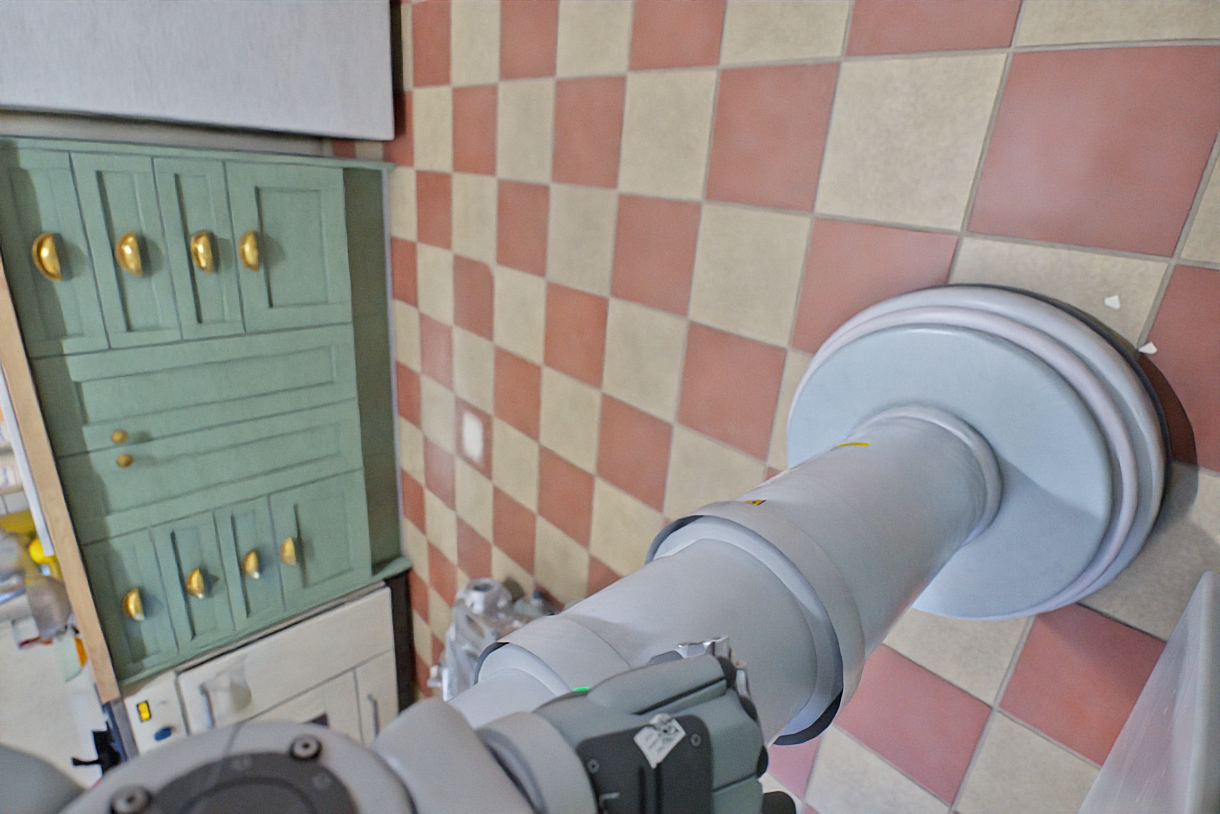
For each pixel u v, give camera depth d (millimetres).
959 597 644
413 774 117
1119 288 615
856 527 416
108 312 1329
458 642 1407
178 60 1217
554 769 136
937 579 657
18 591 1516
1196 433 593
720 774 163
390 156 1699
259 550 1749
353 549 1966
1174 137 564
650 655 292
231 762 103
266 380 1622
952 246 720
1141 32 565
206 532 1620
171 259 1383
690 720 163
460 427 1698
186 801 94
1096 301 631
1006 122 657
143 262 1353
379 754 120
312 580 1901
